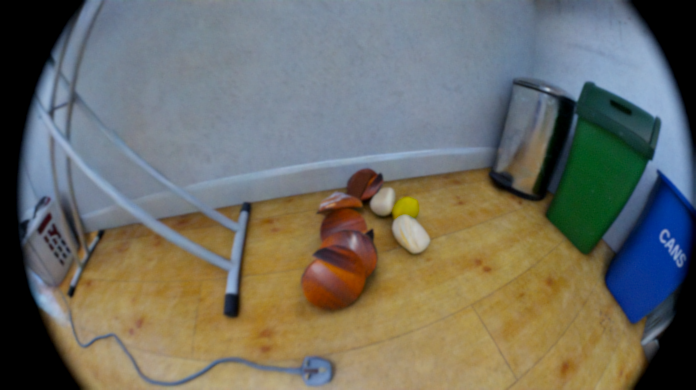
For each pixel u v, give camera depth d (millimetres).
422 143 656
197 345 230
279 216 540
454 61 506
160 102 341
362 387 215
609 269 260
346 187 658
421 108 580
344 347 272
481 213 546
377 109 550
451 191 641
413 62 488
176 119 388
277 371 227
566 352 172
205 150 468
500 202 589
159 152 412
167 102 351
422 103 571
